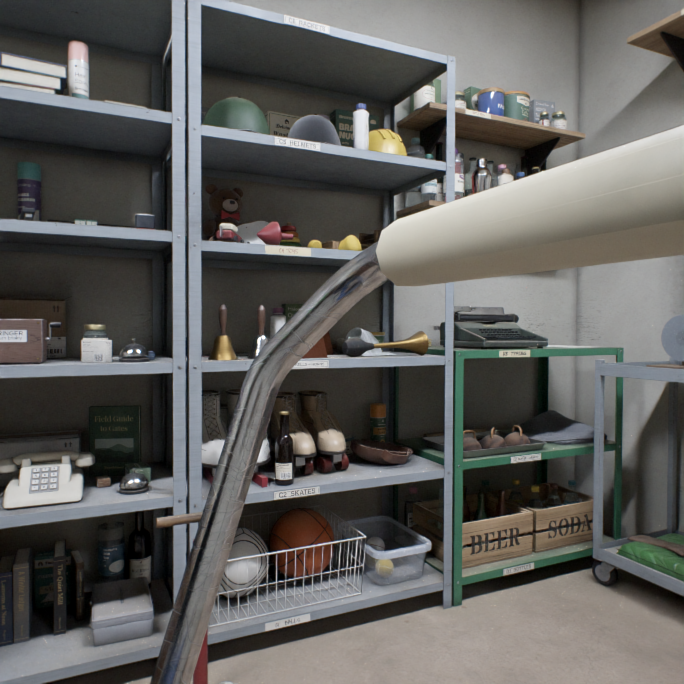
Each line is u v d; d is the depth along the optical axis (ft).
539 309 9.235
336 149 5.963
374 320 7.942
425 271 0.671
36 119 5.418
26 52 6.076
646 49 7.648
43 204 6.173
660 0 8.186
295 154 6.271
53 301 5.848
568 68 9.399
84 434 6.393
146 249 6.494
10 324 4.899
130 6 5.550
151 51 6.455
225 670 5.463
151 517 6.719
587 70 9.348
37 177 5.876
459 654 5.744
